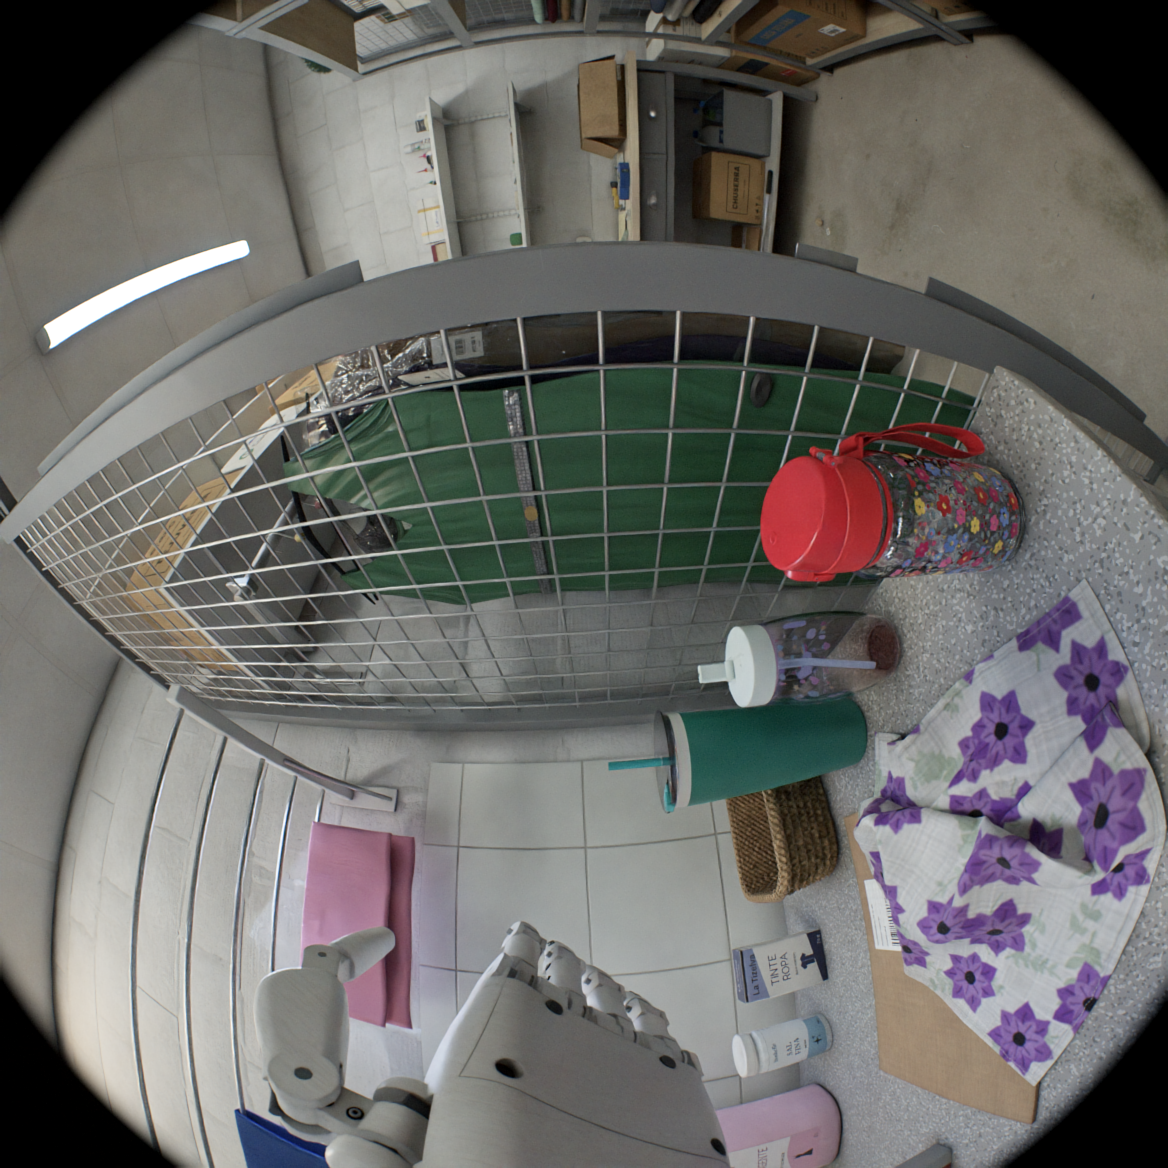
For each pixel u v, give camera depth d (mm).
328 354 191
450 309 185
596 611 820
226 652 579
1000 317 175
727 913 456
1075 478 104
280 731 655
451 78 861
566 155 1323
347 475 480
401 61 535
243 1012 286
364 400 236
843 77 505
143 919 328
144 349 715
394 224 1507
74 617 572
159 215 492
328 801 575
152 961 274
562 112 1113
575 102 1067
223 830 508
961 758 192
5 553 300
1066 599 118
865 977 234
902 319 179
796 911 410
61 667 502
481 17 560
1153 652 61
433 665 752
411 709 651
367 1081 263
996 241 443
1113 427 186
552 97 1035
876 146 630
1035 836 114
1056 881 79
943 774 201
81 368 463
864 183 796
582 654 508
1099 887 58
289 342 178
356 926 382
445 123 1061
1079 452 98
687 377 421
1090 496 96
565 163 1360
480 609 836
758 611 803
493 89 959
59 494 189
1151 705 59
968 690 196
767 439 469
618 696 658
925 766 212
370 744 648
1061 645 121
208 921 382
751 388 425
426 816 565
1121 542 80
